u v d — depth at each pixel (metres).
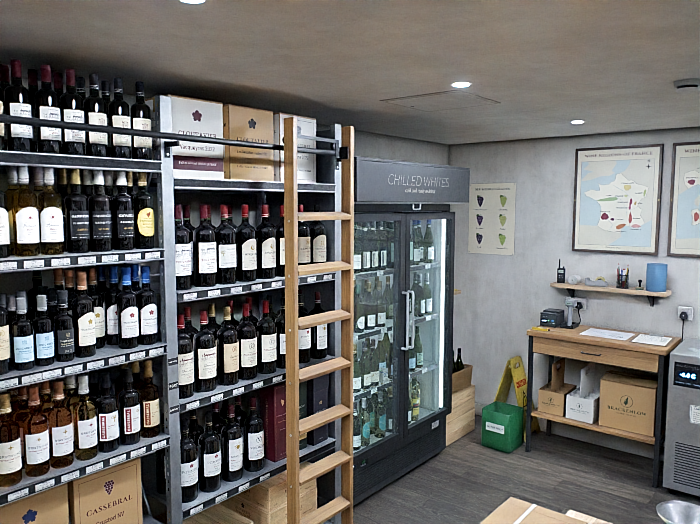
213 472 2.605
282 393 2.920
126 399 2.267
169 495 2.422
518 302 4.859
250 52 2.046
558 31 1.793
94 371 2.270
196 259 2.510
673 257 4.106
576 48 1.987
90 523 2.197
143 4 1.557
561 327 4.393
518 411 4.421
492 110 3.291
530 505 1.985
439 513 3.509
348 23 1.717
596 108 3.217
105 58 2.133
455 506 3.591
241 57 2.115
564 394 4.262
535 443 4.543
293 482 2.760
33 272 2.402
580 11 1.608
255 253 2.720
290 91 2.748
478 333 5.114
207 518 2.847
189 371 2.474
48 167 2.002
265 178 2.785
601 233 4.389
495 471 4.064
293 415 2.727
